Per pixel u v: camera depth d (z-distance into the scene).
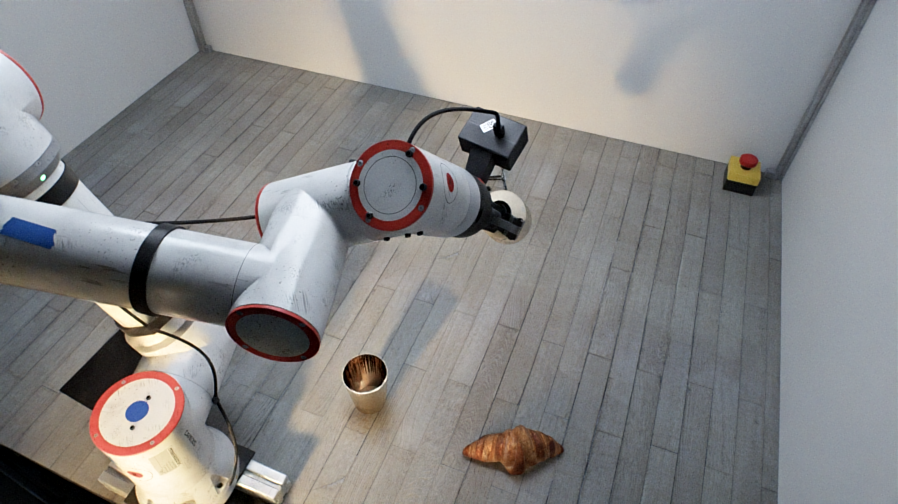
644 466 0.952
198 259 0.484
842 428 0.772
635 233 1.306
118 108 1.629
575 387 1.050
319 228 0.526
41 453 0.971
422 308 1.172
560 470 0.949
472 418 1.012
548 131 1.559
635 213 1.348
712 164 1.464
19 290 1.209
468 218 0.605
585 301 1.180
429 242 1.292
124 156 1.505
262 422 1.010
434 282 1.216
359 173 0.522
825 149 1.160
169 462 0.753
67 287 0.485
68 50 1.438
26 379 1.067
